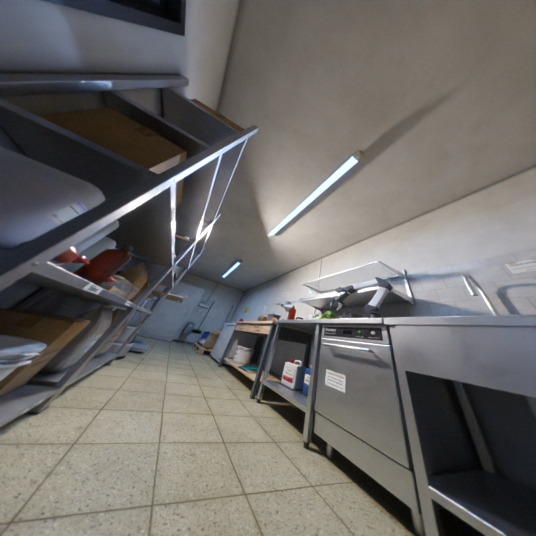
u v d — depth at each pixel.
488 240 1.212
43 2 0.390
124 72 0.616
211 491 0.537
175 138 0.681
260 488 0.587
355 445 0.746
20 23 0.381
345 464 0.827
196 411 1.026
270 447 0.831
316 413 0.966
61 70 0.479
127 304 0.861
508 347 0.545
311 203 1.953
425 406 0.768
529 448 0.702
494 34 0.813
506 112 1.029
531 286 0.934
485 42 0.836
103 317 1.069
